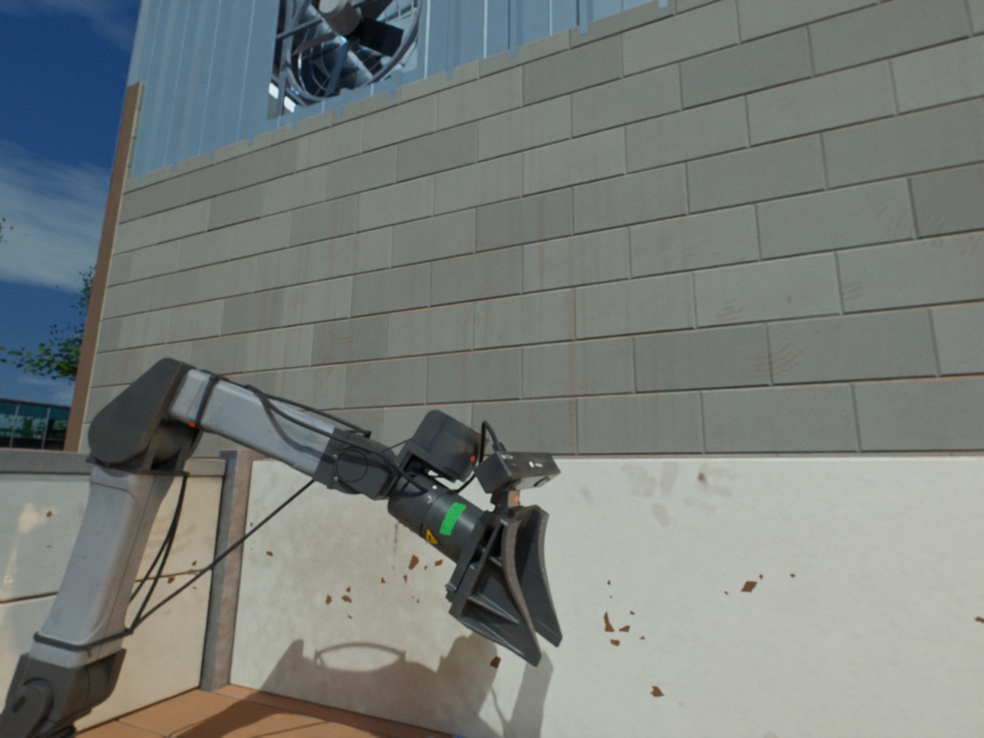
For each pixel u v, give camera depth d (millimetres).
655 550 662
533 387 1867
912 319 1450
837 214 1576
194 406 555
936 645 538
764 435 1544
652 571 659
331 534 865
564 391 1818
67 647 510
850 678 561
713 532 639
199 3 3226
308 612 855
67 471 716
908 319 1454
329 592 846
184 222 2873
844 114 1619
